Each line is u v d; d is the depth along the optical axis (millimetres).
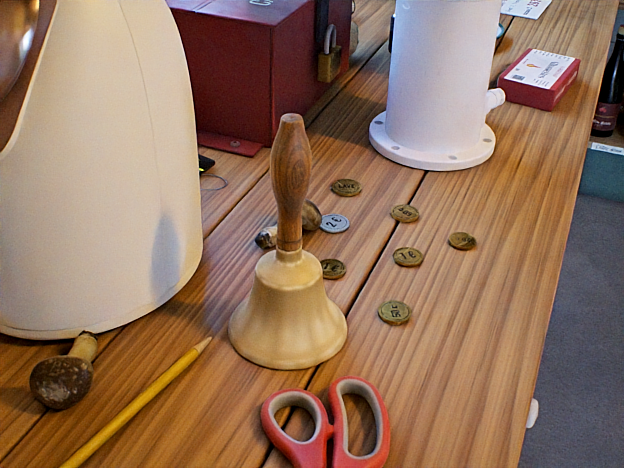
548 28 1088
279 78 738
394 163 750
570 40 1051
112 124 462
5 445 453
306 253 525
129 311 531
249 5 736
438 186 717
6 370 504
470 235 646
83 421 470
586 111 864
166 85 491
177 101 506
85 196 471
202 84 758
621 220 2364
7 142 447
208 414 478
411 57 709
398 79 733
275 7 734
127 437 461
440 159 738
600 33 1078
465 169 745
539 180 732
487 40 700
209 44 733
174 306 562
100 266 500
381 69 944
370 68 945
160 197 512
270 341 513
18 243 476
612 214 2391
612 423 1683
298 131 459
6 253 481
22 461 444
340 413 468
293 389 483
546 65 902
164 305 563
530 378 514
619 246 2247
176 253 547
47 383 463
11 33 439
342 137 791
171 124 502
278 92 743
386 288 588
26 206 463
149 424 470
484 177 734
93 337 510
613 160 2395
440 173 737
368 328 550
